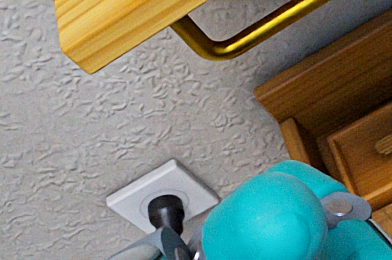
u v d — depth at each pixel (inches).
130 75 29.84
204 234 7.11
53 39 28.01
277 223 6.50
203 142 33.18
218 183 35.24
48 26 27.58
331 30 30.11
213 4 28.21
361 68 30.28
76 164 32.71
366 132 31.35
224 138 33.25
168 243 7.07
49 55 28.48
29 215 34.41
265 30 16.37
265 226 6.51
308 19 29.51
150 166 33.63
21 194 33.38
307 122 31.87
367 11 29.77
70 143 31.79
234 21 28.93
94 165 32.95
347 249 8.07
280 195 6.61
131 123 31.63
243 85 31.29
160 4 14.34
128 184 34.18
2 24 27.18
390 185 29.04
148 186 33.74
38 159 32.10
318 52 29.99
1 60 28.25
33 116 30.41
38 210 34.29
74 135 31.52
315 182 8.91
